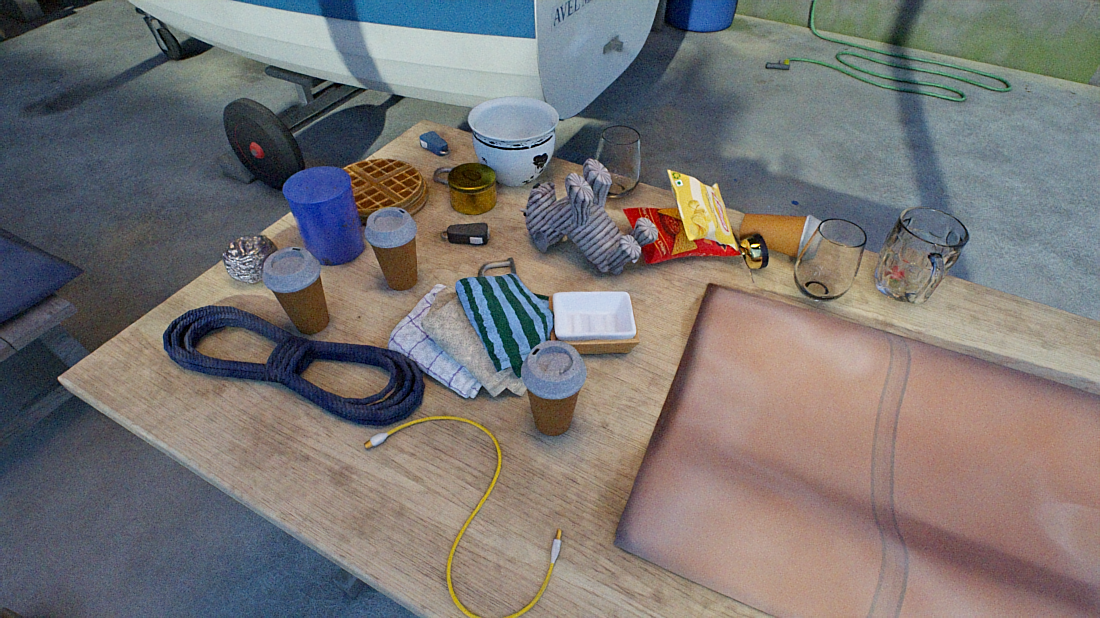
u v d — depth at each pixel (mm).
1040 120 2996
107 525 1415
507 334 769
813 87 3205
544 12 1567
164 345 797
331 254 944
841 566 580
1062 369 831
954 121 2963
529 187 1132
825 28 3798
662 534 626
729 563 604
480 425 746
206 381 793
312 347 805
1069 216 2396
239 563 1359
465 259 979
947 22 3466
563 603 601
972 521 654
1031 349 857
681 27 3755
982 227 2329
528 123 1160
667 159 2644
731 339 818
